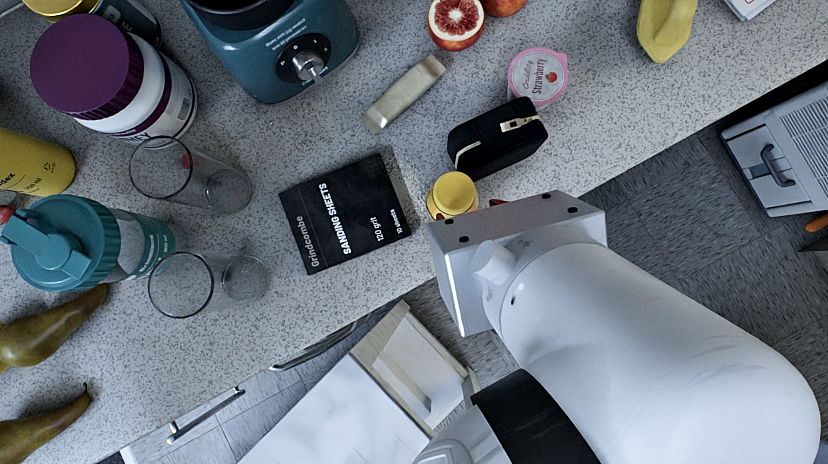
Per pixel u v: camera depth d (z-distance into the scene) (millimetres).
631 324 154
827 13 565
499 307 225
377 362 1203
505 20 586
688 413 126
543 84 507
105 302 580
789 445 133
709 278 1419
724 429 126
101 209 434
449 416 1422
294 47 490
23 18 622
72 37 476
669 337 142
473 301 270
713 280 1418
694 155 1456
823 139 1127
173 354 569
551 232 235
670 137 561
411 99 564
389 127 581
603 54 575
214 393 562
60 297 583
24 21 621
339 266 568
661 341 142
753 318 1401
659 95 566
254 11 435
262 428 1449
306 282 568
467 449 163
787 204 1309
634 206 1451
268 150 587
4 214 575
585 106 570
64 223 414
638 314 156
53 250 395
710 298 1413
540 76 508
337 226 560
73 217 416
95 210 423
